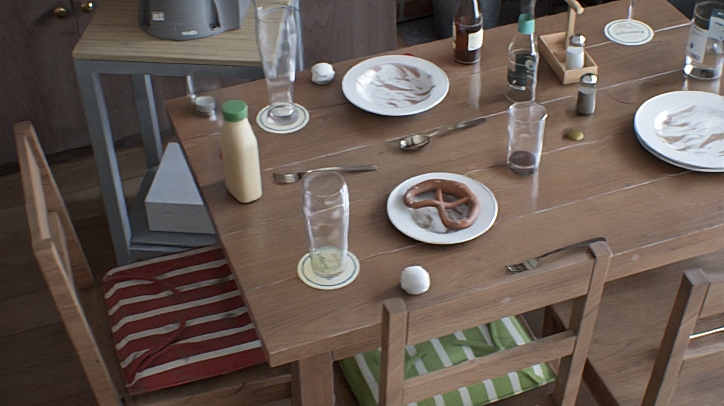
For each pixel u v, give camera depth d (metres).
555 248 1.998
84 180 3.398
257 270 1.974
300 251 2.009
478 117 2.311
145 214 3.031
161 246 2.947
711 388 2.112
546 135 2.257
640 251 1.999
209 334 2.203
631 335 2.222
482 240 2.019
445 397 2.064
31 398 2.741
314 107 2.354
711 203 2.081
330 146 2.247
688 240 2.029
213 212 2.099
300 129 2.295
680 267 2.368
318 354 1.938
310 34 3.435
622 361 2.170
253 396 2.203
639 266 2.107
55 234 2.170
